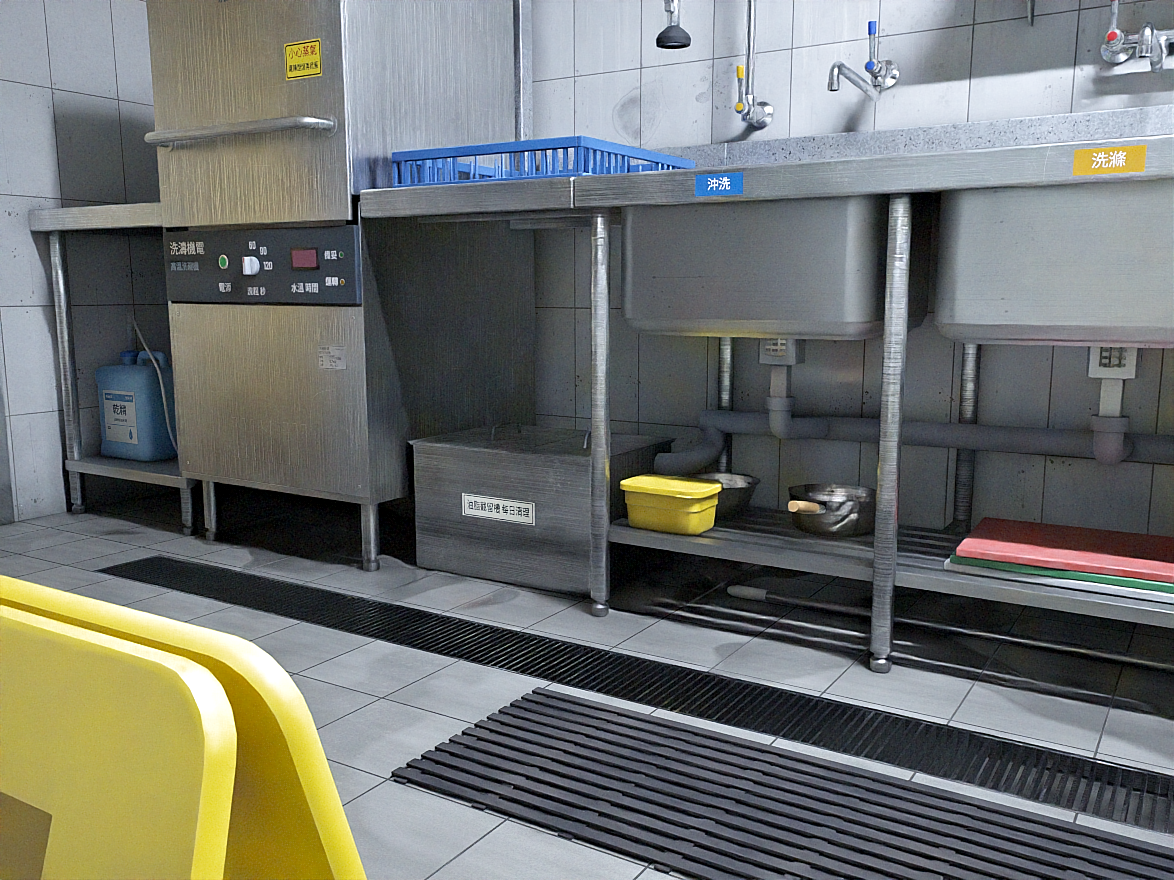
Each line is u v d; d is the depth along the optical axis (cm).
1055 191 155.6
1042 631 198.7
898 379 168.9
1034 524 189.4
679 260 190.0
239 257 242.0
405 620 205.3
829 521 196.3
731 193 176.1
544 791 134.0
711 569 241.2
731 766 140.9
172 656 23.0
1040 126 211.2
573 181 192.9
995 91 216.8
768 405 208.7
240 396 250.1
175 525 286.0
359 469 232.1
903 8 224.3
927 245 200.6
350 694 168.0
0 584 28.6
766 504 256.5
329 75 218.8
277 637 195.2
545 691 166.7
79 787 23.2
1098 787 145.1
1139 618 156.0
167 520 292.1
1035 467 222.2
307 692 168.9
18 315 286.7
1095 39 206.1
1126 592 160.4
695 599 218.2
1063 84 210.0
